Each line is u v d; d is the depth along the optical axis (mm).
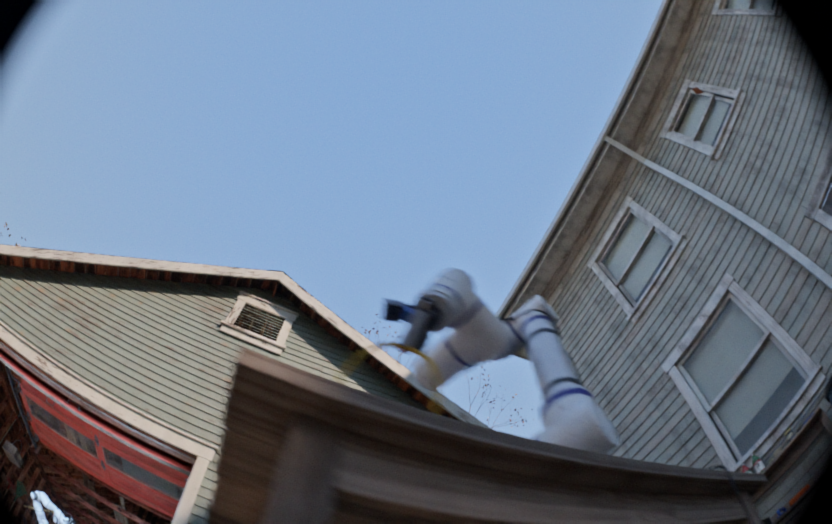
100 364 2862
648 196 4641
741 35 3122
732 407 2596
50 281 3177
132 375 2981
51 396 2391
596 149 5197
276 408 547
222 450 600
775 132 2644
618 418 3848
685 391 3086
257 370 517
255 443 586
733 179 3213
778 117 2591
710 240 3398
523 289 6181
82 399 2509
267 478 631
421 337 841
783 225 2460
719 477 724
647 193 4666
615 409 3956
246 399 541
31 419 3163
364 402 554
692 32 4135
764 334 2441
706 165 3666
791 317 2178
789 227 2386
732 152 3270
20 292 2799
